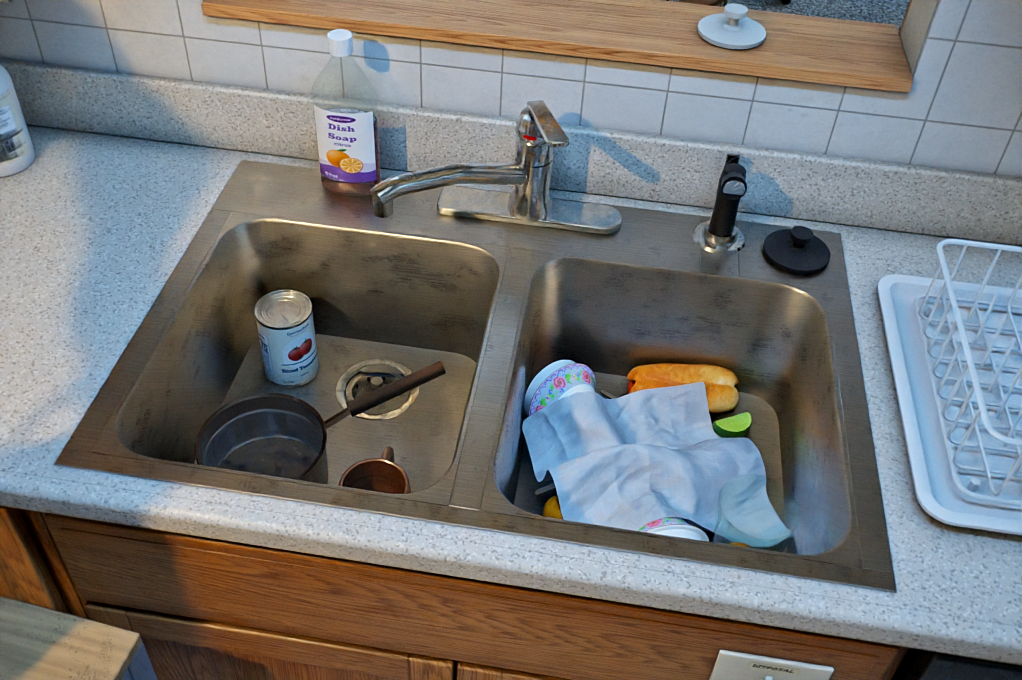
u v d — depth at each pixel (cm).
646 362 137.7
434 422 132.3
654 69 126.5
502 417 108.1
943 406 111.9
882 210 133.8
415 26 126.3
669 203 138.6
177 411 120.2
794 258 128.6
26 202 132.9
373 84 134.2
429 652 111.1
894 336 117.5
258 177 138.7
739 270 128.0
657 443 129.1
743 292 127.8
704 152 132.0
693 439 131.8
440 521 97.8
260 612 110.5
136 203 133.7
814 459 115.8
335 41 121.5
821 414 116.1
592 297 132.0
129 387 109.1
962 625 92.1
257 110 138.2
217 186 137.3
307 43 131.6
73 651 98.2
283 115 138.1
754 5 394.2
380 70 132.6
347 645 113.9
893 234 135.4
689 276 127.5
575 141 133.8
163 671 126.1
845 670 100.5
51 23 135.4
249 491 99.5
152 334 115.2
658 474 118.8
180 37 133.9
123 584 111.0
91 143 143.7
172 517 98.1
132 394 108.7
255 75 136.0
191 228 130.3
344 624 109.5
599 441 123.2
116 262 124.7
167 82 137.7
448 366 140.0
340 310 140.1
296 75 135.1
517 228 132.6
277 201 134.8
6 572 113.5
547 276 128.7
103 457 101.9
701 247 131.1
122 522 100.0
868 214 134.5
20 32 137.2
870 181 131.1
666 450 119.8
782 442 130.9
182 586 109.3
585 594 96.0
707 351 134.8
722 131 130.9
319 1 130.2
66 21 134.9
